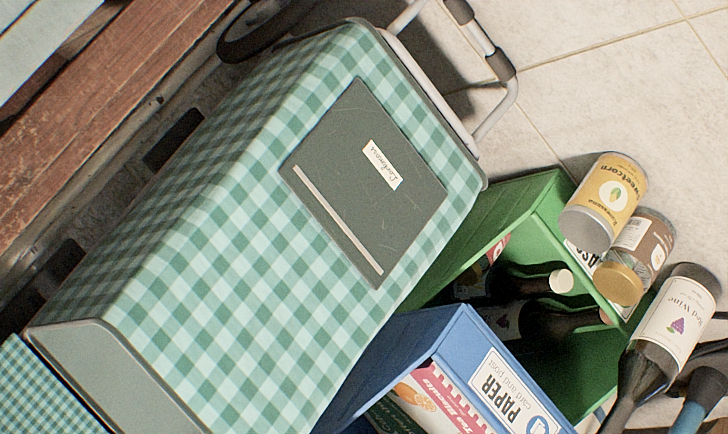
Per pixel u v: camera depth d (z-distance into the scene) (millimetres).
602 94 1890
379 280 1758
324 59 1752
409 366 1859
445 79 2029
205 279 1613
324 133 1723
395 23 1834
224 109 1836
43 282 1886
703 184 1913
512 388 1934
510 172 2104
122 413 1750
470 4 1894
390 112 1798
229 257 1636
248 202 1660
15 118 1487
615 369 2129
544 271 2206
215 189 1641
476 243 2010
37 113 1483
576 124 1958
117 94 1578
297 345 1686
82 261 1760
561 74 1902
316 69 1743
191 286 1600
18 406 1676
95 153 2025
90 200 1961
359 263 1741
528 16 1855
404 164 1797
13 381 1673
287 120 1703
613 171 1932
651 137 1900
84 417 1726
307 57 1778
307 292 1702
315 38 1835
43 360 1885
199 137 1810
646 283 2007
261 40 1896
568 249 2021
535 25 1861
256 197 1668
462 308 1897
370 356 1954
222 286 1627
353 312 1742
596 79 1875
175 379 1578
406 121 1814
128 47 1557
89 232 2008
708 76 1770
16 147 1465
